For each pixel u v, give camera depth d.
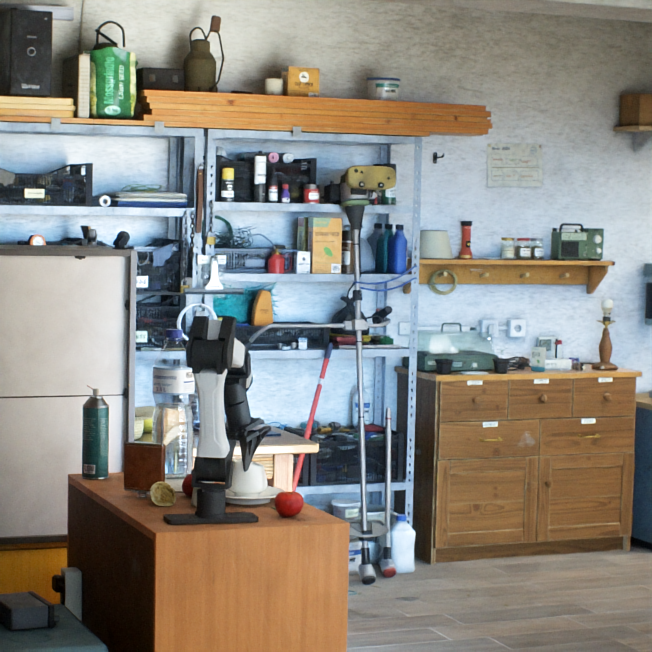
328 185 7.491
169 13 7.603
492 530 7.878
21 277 4.484
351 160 7.974
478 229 8.242
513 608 6.955
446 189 8.165
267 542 3.668
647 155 8.565
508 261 8.084
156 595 3.584
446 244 7.987
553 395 7.940
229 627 3.649
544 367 7.981
